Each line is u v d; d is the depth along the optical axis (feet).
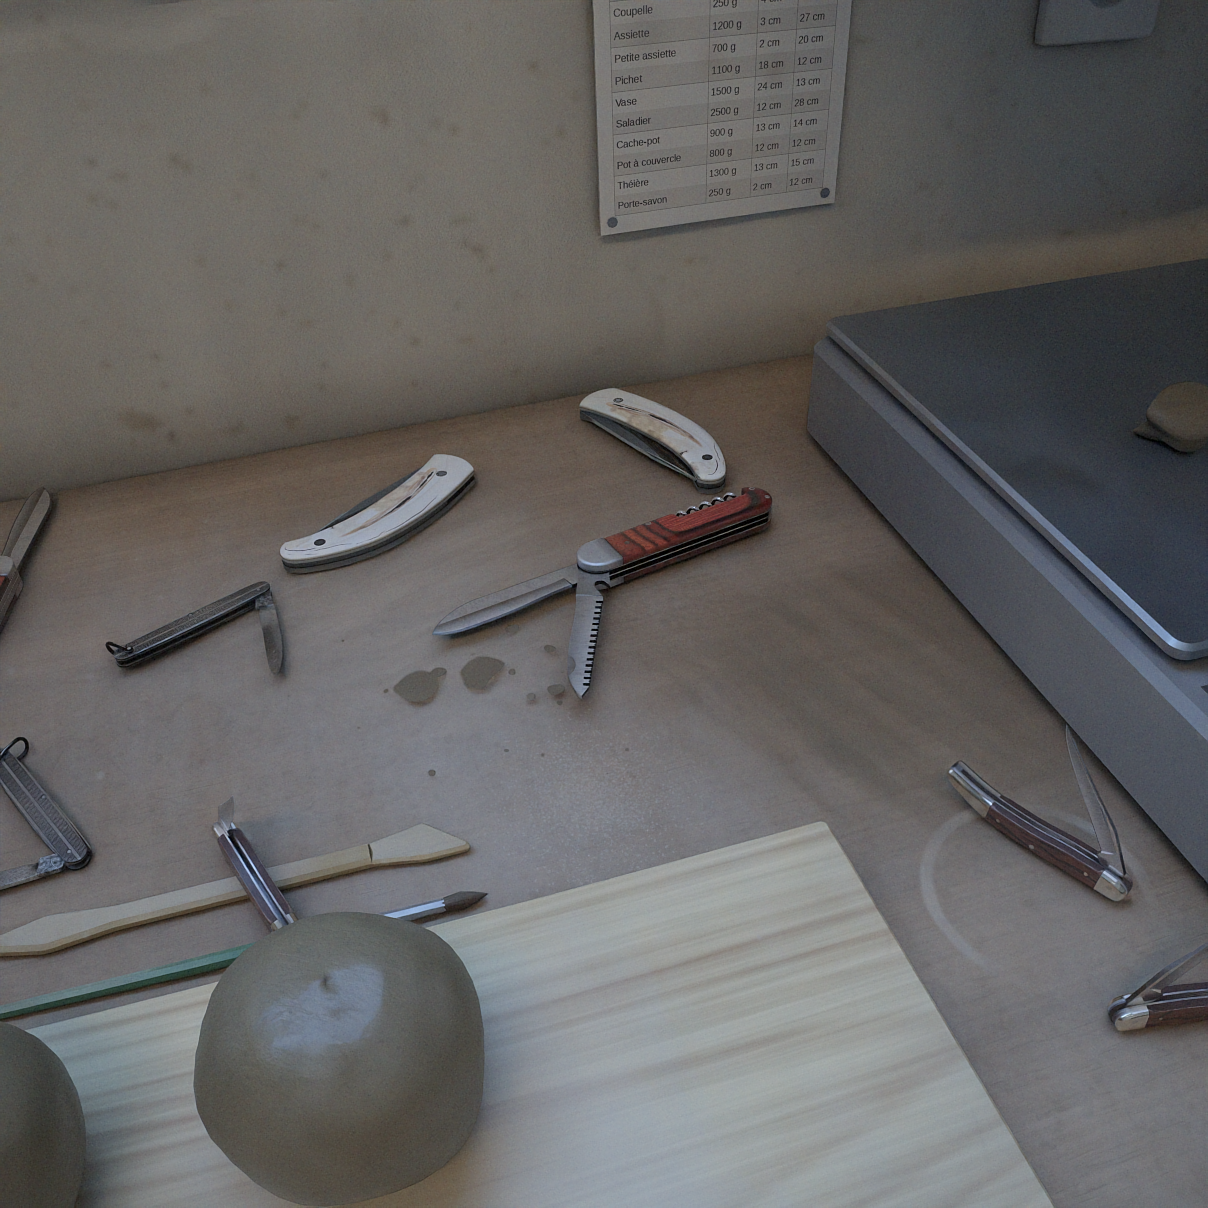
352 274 2.039
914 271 2.384
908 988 1.172
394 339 2.141
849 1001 1.164
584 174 2.059
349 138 1.894
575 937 1.238
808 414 2.099
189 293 1.972
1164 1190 1.051
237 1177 1.041
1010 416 1.710
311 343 2.094
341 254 2.010
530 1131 1.069
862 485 1.944
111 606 1.825
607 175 2.052
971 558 1.653
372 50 1.821
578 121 1.996
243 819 1.464
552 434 2.195
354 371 2.155
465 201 2.023
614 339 2.288
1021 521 1.563
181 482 2.112
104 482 2.139
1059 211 2.401
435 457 2.062
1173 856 1.359
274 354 2.086
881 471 1.866
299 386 2.140
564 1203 1.014
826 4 1.975
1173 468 1.584
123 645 1.747
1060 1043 1.177
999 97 2.198
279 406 2.152
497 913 1.267
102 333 1.969
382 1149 0.900
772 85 2.038
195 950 1.309
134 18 1.693
